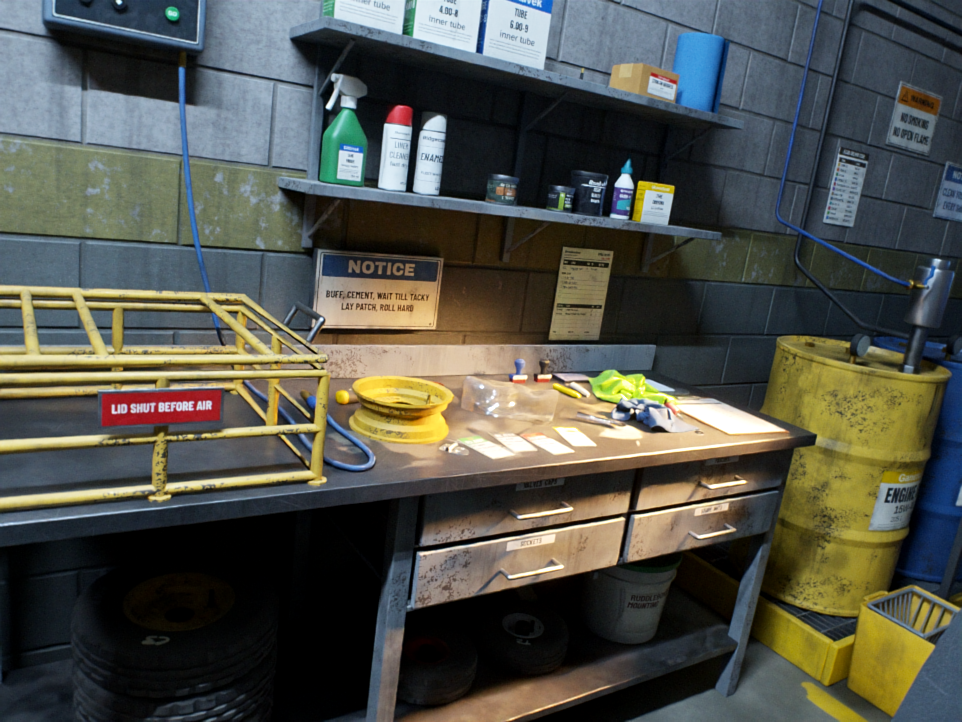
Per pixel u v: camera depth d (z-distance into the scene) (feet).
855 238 10.266
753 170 8.810
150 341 5.707
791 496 8.452
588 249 7.754
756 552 7.188
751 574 7.240
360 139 5.653
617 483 5.710
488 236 7.085
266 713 5.265
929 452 8.331
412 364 6.874
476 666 6.210
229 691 4.809
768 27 8.327
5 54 4.763
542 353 7.665
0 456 4.085
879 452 7.976
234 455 4.551
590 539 5.714
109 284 5.453
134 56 5.162
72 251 5.269
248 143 5.713
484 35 5.983
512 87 6.697
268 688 5.255
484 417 5.986
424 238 6.732
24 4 4.743
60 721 5.202
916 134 10.379
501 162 6.950
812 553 8.368
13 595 5.657
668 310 8.660
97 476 4.013
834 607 8.416
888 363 8.725
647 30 7.443
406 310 6.681
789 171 9.162
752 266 9.252
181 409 3.774
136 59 5.164
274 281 6.103
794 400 8.398
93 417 4.843
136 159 5.331
